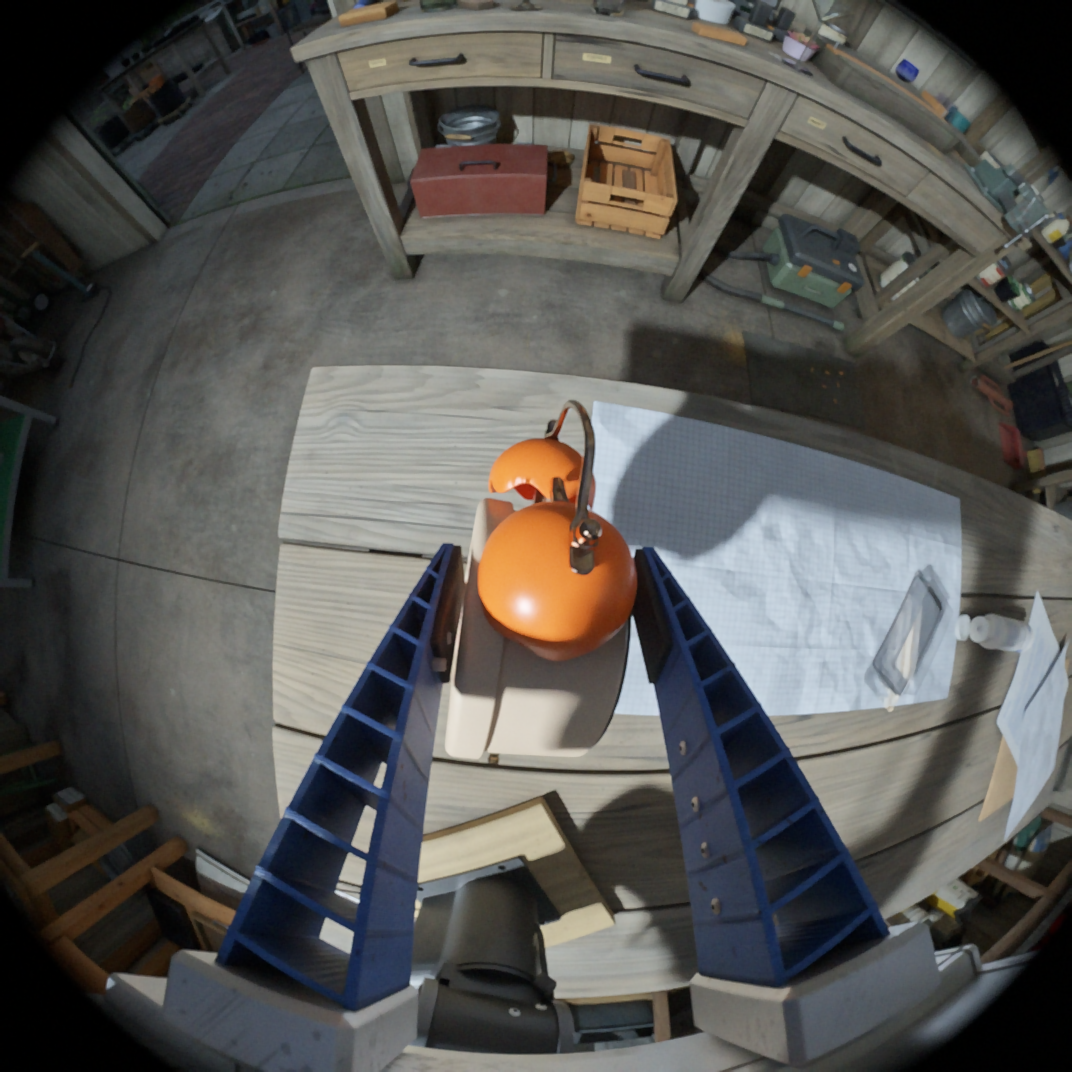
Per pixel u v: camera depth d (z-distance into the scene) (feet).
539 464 0.369
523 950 0.521
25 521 3.308
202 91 4.309
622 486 0.878
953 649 0.879
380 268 3.852
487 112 2.804
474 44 1.246
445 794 0.801
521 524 0.258
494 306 3.840
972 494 0.939
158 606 3.386
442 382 0.888
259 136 4.167
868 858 0.809
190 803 3.157
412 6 1.029
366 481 0.860
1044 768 0.835
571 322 3.852
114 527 3.431
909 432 3.958
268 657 3.416
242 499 3.550
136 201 2.930
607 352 3.833
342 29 0.983
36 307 3.280
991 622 0.792
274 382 3.679
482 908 0.620
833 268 3.298
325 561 0.840
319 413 0.870
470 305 3.832
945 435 4.007
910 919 2.213
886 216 3.007
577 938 0.766
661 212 2.893
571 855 0.757
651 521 0.873
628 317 3.886
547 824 0.762
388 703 0.236
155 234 3.686
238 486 3.560
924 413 4.012
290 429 3.637
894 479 0.917
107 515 3.437
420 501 0.860
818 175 2.962
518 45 1.266
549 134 3.282
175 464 3.547
